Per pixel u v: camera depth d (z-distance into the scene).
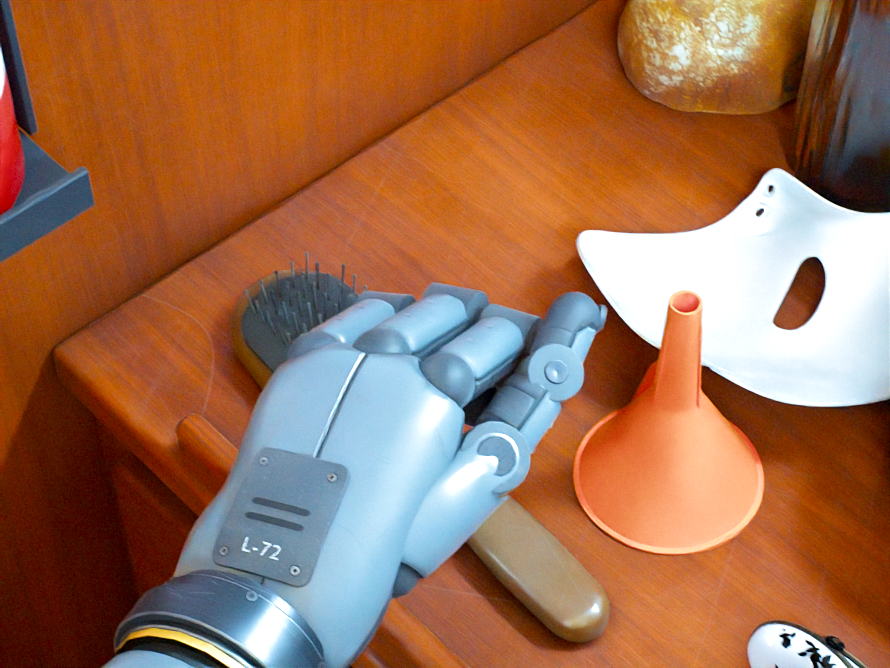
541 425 0.687
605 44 1.102
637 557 0.899
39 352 0.980
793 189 1.005
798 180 0.998
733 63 1.037
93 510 1.081
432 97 1.077
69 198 0.770
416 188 1.040
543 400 0.687
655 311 0.967
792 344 0.961
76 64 0.890
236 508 0.665
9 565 1.059
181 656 0.623
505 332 0.702
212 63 0.948
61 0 0.863
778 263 0.986
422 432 0.664
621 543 0.904
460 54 1.072
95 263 0.972
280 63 0.980
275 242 1.019
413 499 0.661
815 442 0.935
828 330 0.969
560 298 0.701
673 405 0.874
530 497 0.920
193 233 1.008
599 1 1.124
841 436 0.937
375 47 1.021
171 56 0.927
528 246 1.014
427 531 0.663
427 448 0.664
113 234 0.969
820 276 0.997
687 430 0.880
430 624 0.881
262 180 1.021
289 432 0.673
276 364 0.947
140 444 0.952
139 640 0.639
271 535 0.655
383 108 1.054
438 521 0.664
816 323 0.971
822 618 0.878
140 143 0.946
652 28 1.047
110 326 0.988
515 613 0.883
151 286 1.004
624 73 1.088
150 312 0.993
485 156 1.052
